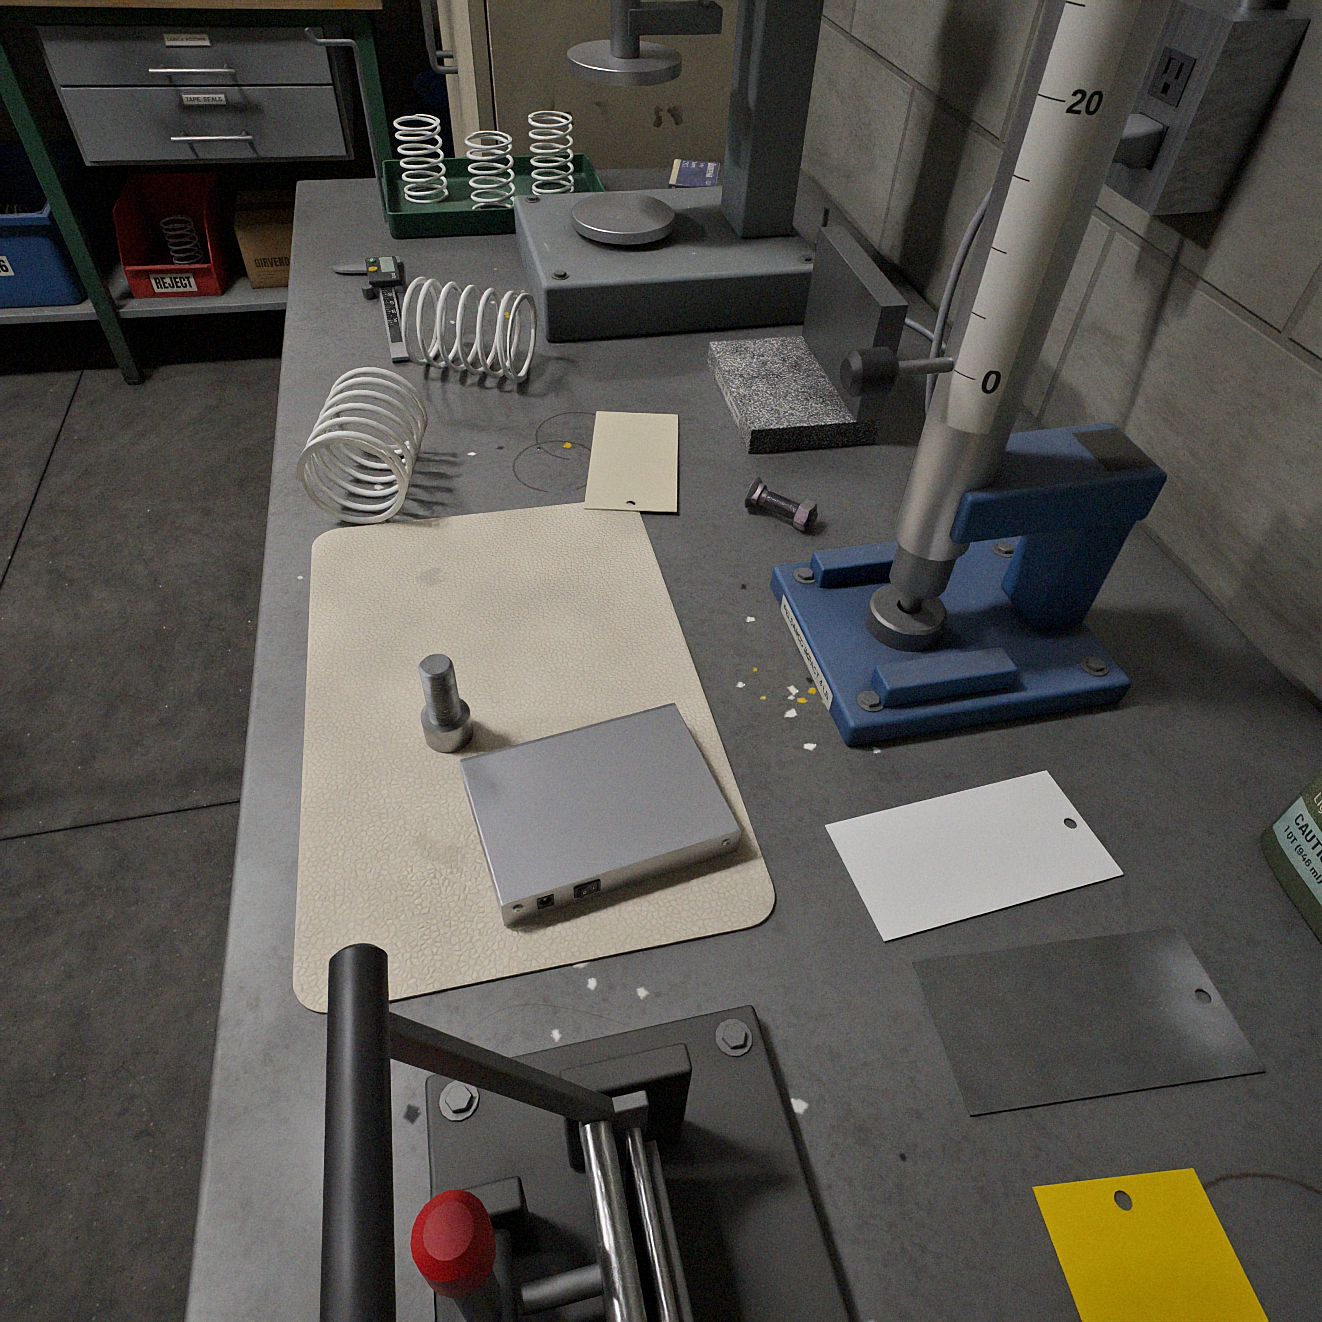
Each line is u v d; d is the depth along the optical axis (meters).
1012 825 0.548
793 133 0.930
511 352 0.903
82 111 2.015
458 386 0.879
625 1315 0.299
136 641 1.796
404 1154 0.416
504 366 0.848
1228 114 0.626
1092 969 0.487
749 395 0.839
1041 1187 0.414
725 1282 0.374
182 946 1.368
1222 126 0.631
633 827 0.509
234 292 2.423
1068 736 0.601
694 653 0.641
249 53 2.007
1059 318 0.860
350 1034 0.239
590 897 0.502
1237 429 0.685
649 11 0.851
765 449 0.816
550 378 0.895
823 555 0.659
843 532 0.743
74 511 2.067
